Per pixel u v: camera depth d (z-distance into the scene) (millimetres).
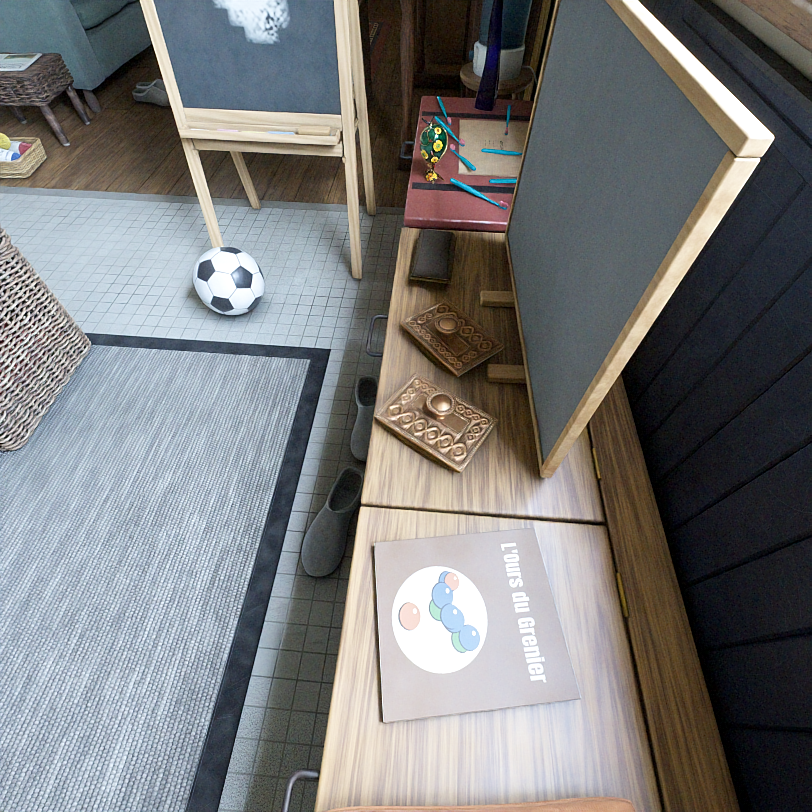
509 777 431
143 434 1185
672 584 540
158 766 779
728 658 466
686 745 448
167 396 1261
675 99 321
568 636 505
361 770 433
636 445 657
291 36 1123
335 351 1379
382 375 732
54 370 1224
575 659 492
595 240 458
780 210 439
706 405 532
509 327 803
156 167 2054
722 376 507
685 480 563
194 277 1333
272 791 765
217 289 1311
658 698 471
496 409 693
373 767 435
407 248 941
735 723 451
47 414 1220
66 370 1272
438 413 617
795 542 398
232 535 1025
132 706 830
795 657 386
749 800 426
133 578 966
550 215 622
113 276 1583
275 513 1057
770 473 428
